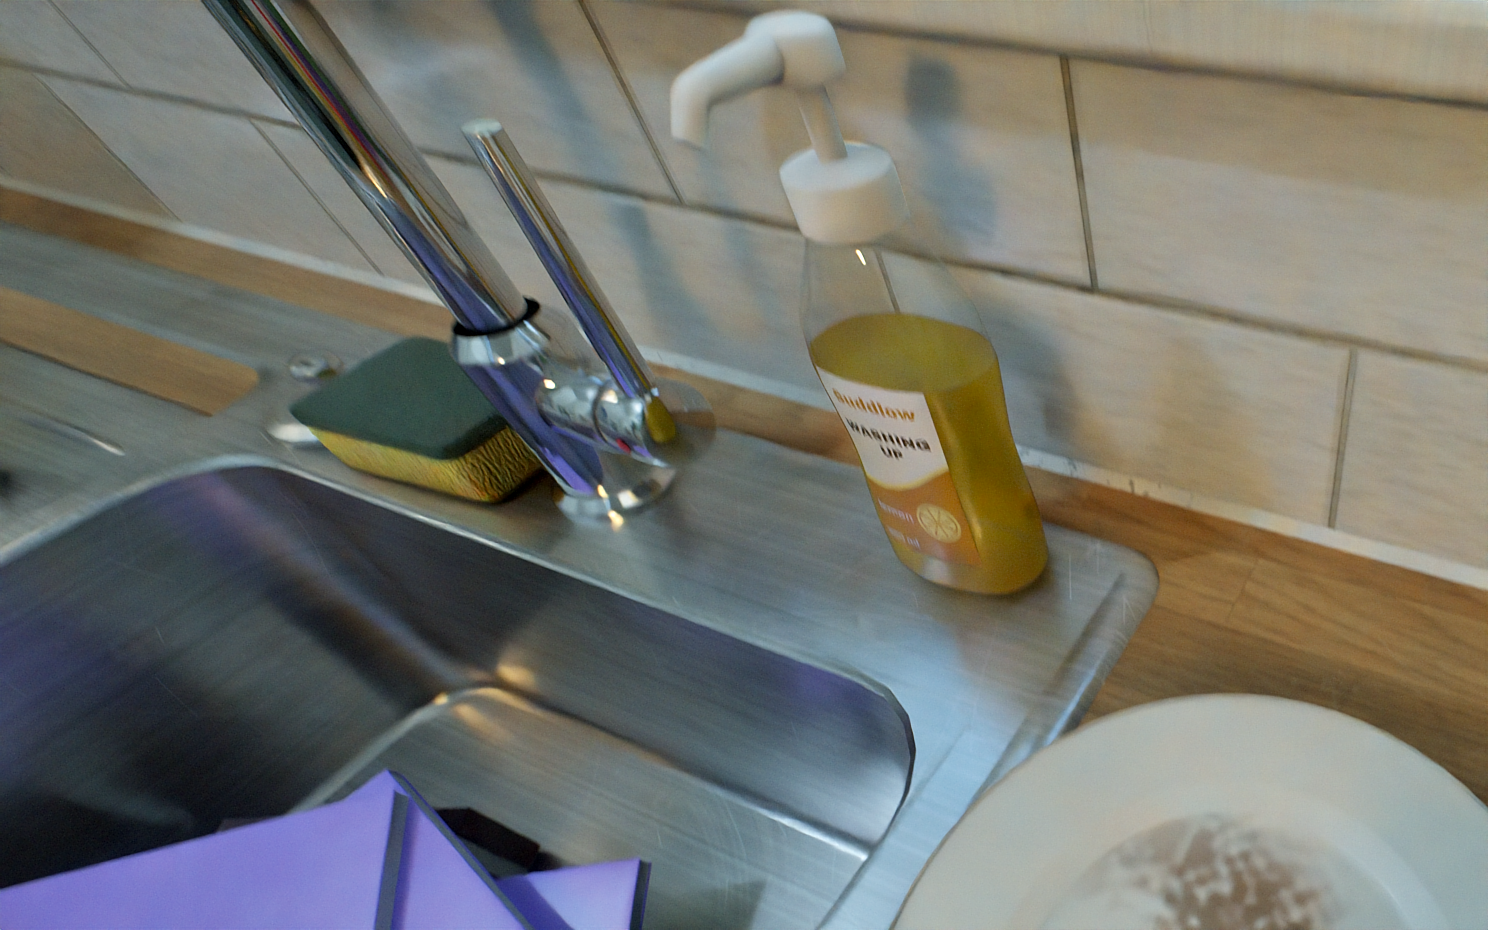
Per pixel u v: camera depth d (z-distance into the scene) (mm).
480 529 359
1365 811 259
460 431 349
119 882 354
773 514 361
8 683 364
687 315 410
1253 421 321
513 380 311
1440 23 190
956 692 300
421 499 372
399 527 385
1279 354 294
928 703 297
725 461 385
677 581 337
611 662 402
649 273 397
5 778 370
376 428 351
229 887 354
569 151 357
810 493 370
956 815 269
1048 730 287
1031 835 255
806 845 449
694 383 428
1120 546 344
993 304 328
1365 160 235
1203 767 270
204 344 456
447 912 359
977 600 328
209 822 435
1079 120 259
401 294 491
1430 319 262
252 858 359
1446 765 281
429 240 279
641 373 302
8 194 589
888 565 341
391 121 262
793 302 373
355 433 354
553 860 446
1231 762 270
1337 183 243
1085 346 326
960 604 327
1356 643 314
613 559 346
